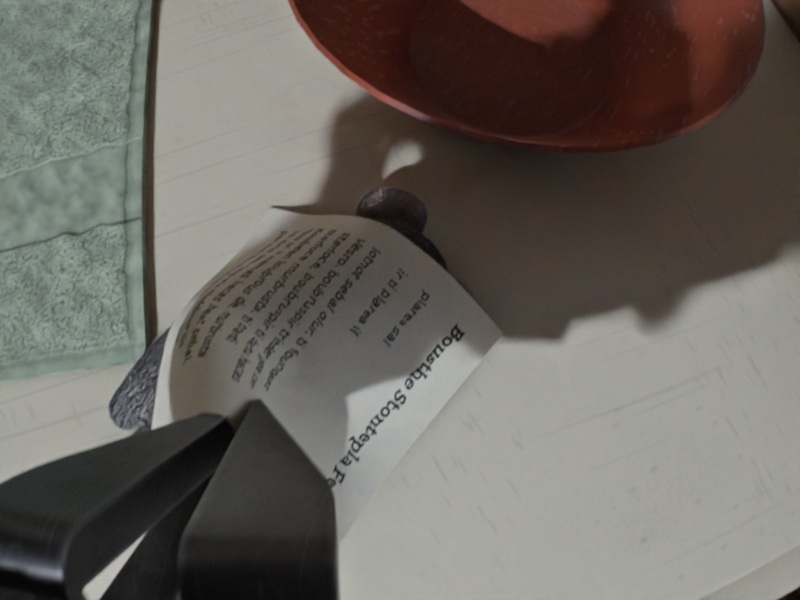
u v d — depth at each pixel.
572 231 0.198
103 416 0.187
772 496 0.172
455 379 0.180
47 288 0.195
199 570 0.066
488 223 0.200
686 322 0.189
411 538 0.175
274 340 0.163
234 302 0.162
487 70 0.211
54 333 0.190
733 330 0.187
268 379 0.156
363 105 0.213
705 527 0.171
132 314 0.191
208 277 0.198
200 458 0.112
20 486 0.078
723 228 0.197
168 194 0.207
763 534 0.169
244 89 0.217
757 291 0.191
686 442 0.179
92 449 0.098
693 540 0.170
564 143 0.143
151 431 0.112
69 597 0.066
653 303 0.191
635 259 0.195
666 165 0.204
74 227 0.200
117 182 0.204
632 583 0.168
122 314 0.191
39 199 0.204
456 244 0.198
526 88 0.209
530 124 0.205
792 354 0.184
